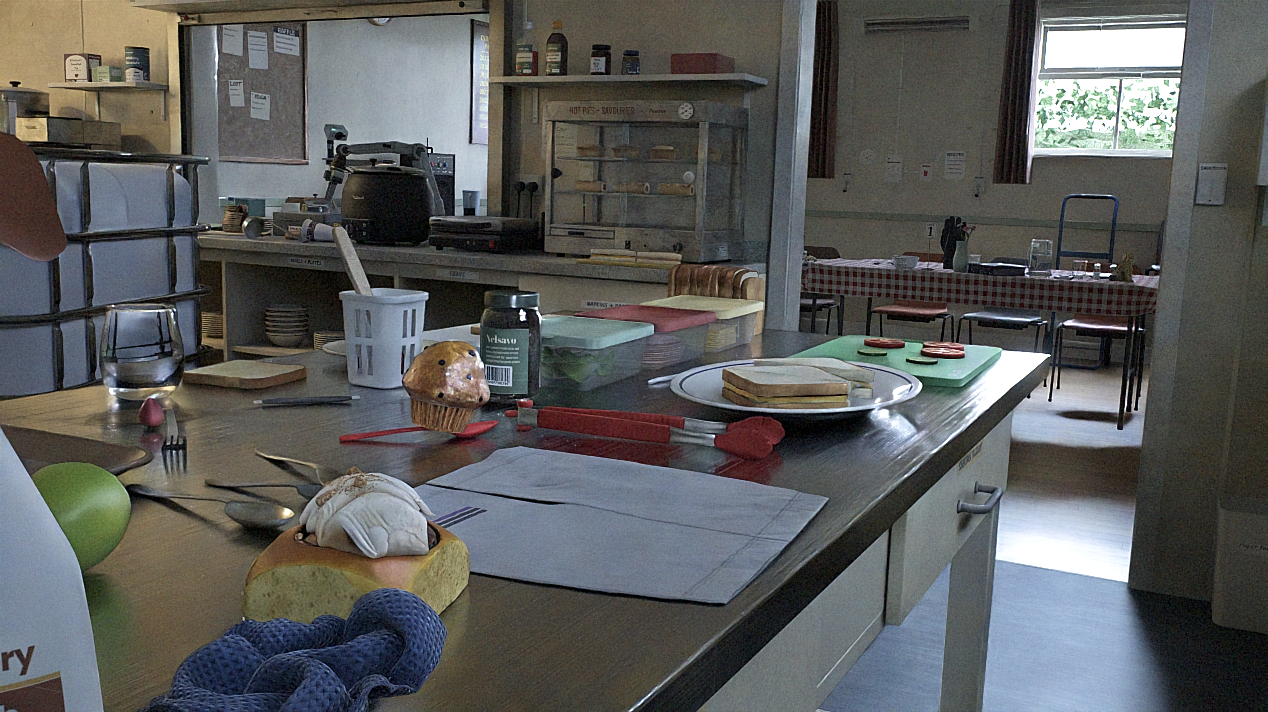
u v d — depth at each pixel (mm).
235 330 4243
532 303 1267
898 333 8810
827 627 1016
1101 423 5880
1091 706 2602
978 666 1817
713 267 1915
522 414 1134
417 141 8056
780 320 3806
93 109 5234
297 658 504
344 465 980
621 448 1077
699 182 3441
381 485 644
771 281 3804
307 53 6995
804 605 773
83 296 3207
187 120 4938
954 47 8378
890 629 3019
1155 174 7869
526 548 767
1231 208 3171
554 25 3942
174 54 4876
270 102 6781
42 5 5307
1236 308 3196
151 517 816
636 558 755
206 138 5015
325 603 615
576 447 1075
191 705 481
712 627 649
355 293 1365
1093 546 3798
